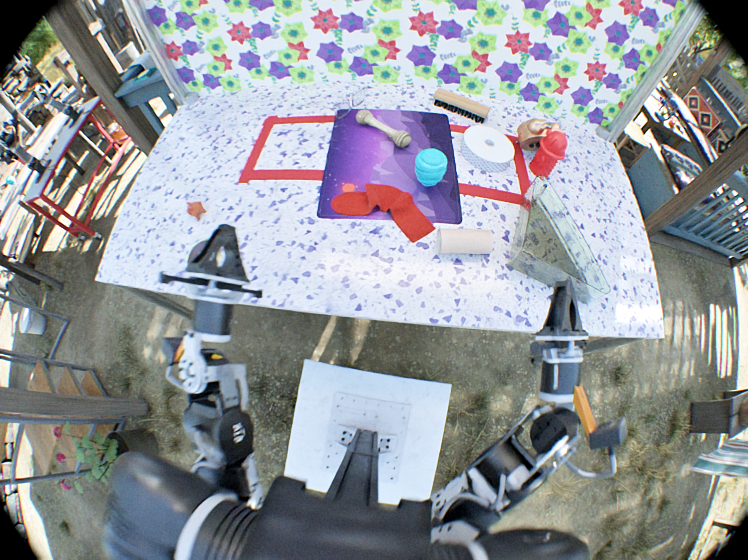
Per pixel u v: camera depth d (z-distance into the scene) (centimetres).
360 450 53.1
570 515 104.8
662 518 92.5
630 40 40.8
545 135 61.4
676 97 169.3
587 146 75.1
